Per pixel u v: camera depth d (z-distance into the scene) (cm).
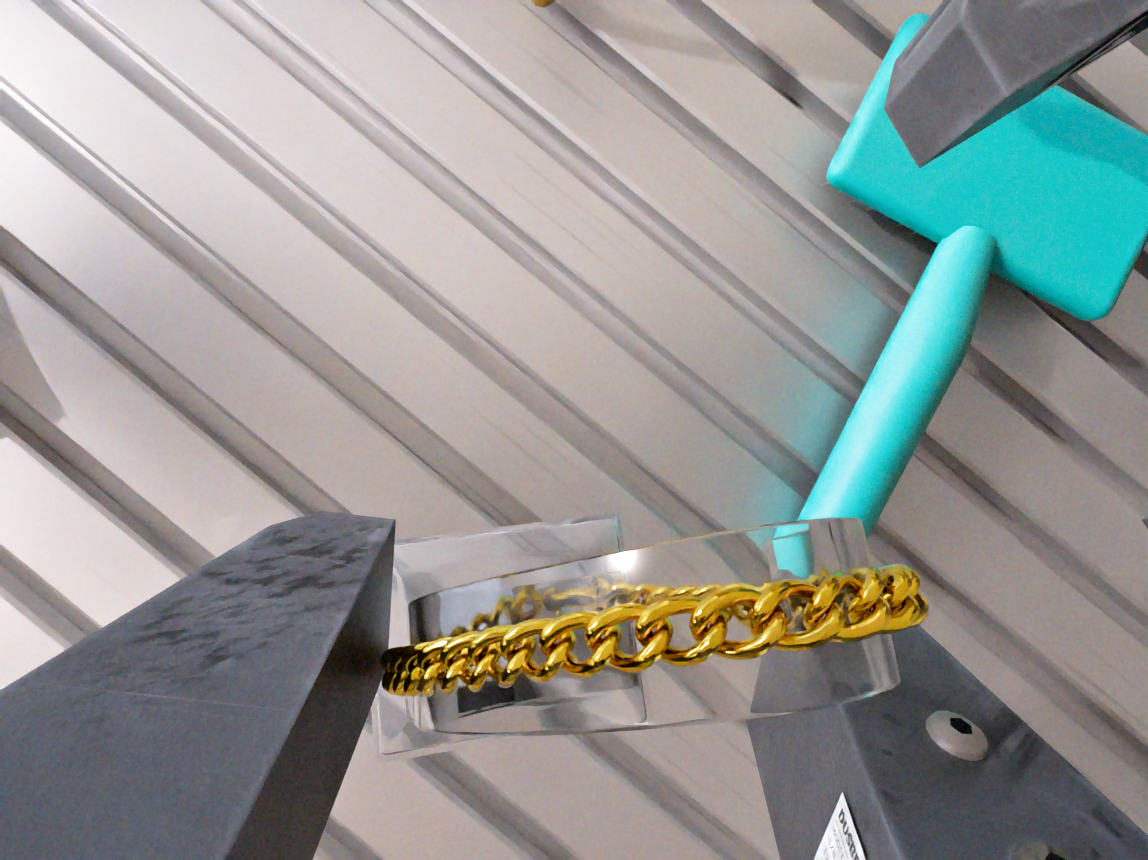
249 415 22.0
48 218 22.1
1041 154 22.3
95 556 21.2
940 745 7.4
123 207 23.5
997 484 24.0
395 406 23.6
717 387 23.5
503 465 22.5
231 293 23.5
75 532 21.2
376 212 23.0
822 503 21.4
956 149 22.2
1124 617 25.2
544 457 22.7
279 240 22.6
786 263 24.1
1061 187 22.3
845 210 24.5
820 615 5.8
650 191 23.9
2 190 22.0
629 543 22.6
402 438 23.5
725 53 24.7
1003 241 22.3
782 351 23.8
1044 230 22.3
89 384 21.7
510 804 22.6
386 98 23.4
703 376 23.5
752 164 24.5
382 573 9.5
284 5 23.4
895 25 25.4
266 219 22.7
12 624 20.8
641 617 6.0
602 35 24.4
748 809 22.1
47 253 21.9
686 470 23.1
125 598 21.1
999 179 22.3
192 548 22.6
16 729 6.1
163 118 22.7
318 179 22.9
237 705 6.6
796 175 24.5
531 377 23.5
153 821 5.5
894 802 6.7
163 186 22.5
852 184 22.3
